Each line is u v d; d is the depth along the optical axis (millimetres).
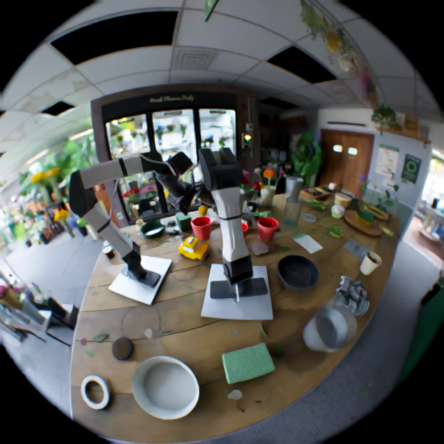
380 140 1413
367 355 357
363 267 382
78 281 1260
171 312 373
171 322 341
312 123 3010
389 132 1110
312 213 896
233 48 864
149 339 280
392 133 1061
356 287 319
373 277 342
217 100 1832
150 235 716
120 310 352
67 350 445
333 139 2650
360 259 452
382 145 1412
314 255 543
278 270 437
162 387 159
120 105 1345
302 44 561
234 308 373
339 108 2022
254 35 599
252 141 2368
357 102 1336
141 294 413
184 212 527
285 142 4324
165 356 243
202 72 1453
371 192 2019
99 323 287
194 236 746
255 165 2683
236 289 374
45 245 1877
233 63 1212
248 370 173
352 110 1729
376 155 1644
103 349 213
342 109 1961
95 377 119
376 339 424
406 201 1170
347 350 169
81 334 225
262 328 311
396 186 378
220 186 319
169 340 288
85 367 134
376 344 384
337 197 962
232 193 334
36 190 1793
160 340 285
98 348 209
